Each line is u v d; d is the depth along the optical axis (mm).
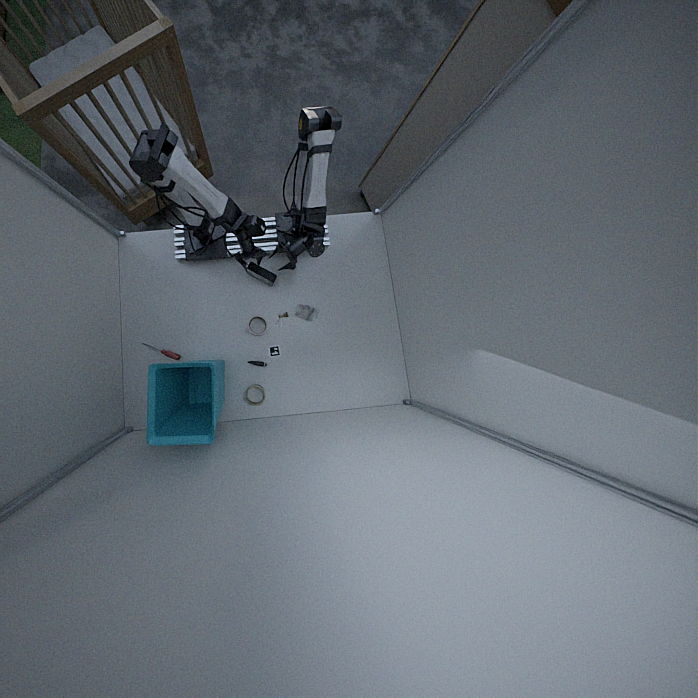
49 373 555
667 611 212
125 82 851
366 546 304
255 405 816
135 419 833
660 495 322
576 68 362
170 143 447
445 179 614
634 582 237
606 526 300
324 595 251
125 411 835
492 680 182
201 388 842
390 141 1269
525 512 333
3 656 225
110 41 1393
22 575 308
